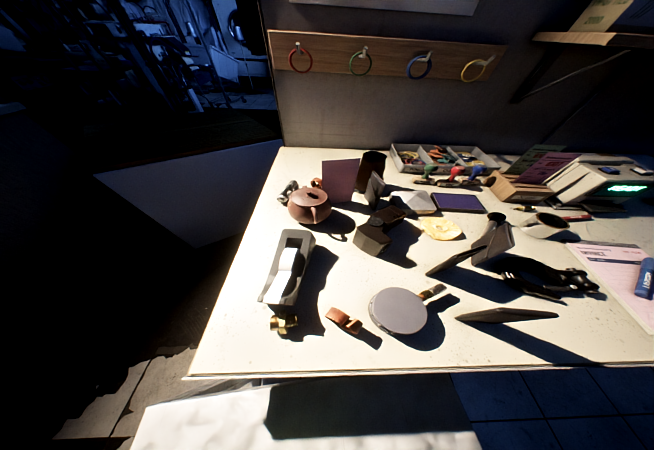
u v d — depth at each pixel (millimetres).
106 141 888
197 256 1286
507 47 461
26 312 1001
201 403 322
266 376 242
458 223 457
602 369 944
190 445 290
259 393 334
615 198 495
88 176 1200
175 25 3679
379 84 538
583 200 500
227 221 1287
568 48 478
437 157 648
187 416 311
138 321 996
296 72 511
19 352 884
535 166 464
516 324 300
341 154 681
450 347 274
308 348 265
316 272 348
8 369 840
